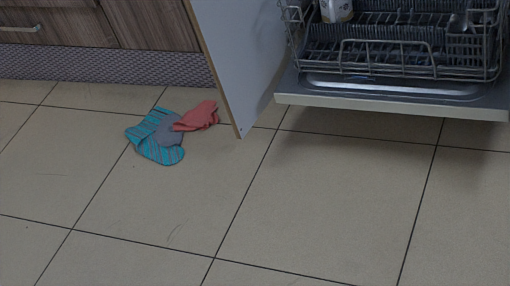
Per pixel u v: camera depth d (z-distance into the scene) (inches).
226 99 64.02
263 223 66.68
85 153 81.30
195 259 65.55
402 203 64.17
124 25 81.97
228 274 63.30
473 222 60.67
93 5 80.34
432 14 63.90
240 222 67.51
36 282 68.59
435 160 66.95
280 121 76.74
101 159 79.77
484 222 60.37
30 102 92.07
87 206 74.74
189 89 85.22
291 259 62.75
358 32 64.46
